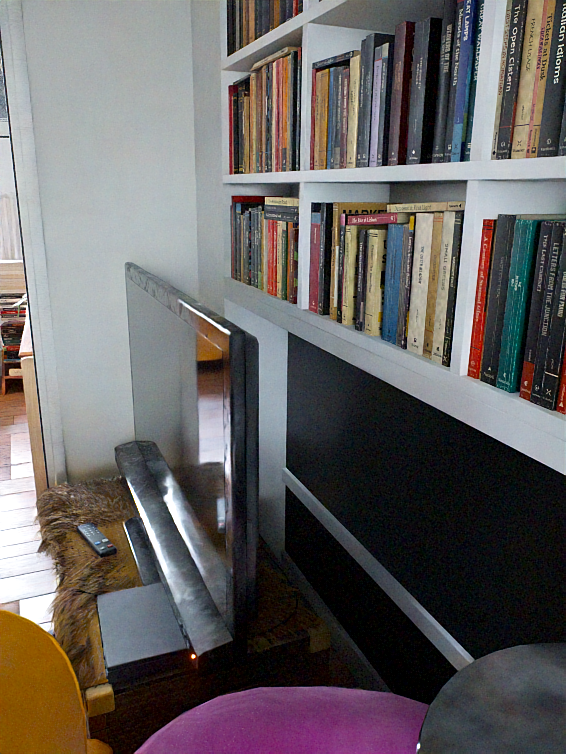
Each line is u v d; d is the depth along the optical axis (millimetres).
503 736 493
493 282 884
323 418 1948
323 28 1313
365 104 1146
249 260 1806
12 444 3581
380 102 1103
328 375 1885
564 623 1107
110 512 1872
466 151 914
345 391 1793
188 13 2043
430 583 1488
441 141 965
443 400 996
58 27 1915
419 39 984
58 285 2119
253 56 1634
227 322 1082
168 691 1268
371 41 1107
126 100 2044
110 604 1390
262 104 1609
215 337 1089
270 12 1504
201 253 2220
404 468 1543
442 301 1000
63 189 2044
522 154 815
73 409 2254
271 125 1564
